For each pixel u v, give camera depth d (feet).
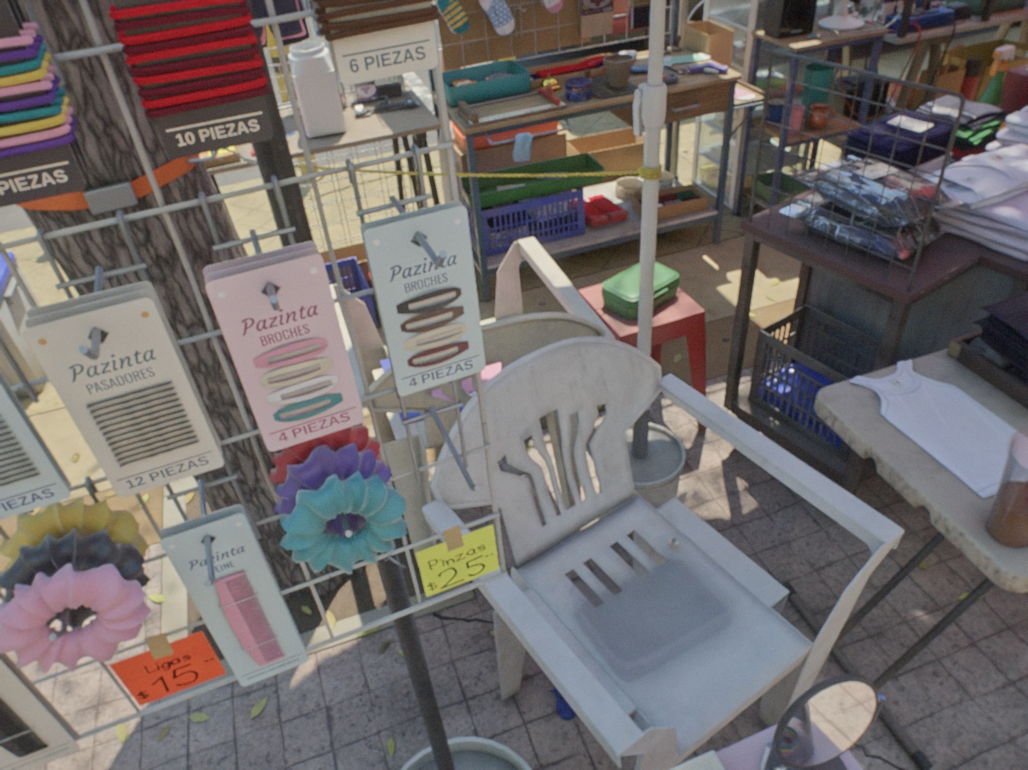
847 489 6.404
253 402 1.647
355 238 11.830
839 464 6.490
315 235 12.016
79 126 3.991
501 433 4.663
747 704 4.293
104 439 1.560
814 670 4.839
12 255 9.329
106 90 4.022
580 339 4.792
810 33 9.602
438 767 3.705
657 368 5.147
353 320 6.816
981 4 10.032
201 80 1.299
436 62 1.441
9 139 1.190
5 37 1.124
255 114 1.370
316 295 1.561
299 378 1.649
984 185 5.494
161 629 6.431
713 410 4.933
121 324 1.437
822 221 5.927
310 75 7.936
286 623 2.167
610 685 4.289
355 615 6.413
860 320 6.644
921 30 9.772
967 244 5.586
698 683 4.265
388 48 1.393
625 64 9.027
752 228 6.051
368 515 1.916
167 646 2.343
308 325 1.593
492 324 4.934
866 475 6.442
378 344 7.024
